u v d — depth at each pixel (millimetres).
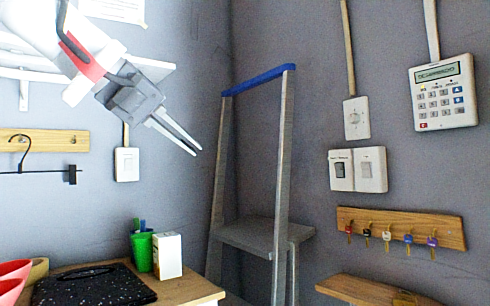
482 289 531
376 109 712
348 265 769
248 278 1152
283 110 808
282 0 1003
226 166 1209
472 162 531
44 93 827
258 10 1119
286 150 797
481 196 521
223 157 1089
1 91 766
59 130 837
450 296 564
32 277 694
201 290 664
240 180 1208
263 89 1087
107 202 919
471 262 536
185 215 1079
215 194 1055
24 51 675
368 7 723
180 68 1118
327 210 834
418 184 621
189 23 1159
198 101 1154
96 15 935
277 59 1024
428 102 581
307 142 901
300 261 919
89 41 311
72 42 283
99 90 345
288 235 842
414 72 605
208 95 1185
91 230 880
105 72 293
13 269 613
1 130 748
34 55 700
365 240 730
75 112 881
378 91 707
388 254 673
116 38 977
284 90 819
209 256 1024
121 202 946
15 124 776
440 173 580
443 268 569
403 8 643
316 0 873
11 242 754
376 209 703
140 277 747
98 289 614
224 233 971
